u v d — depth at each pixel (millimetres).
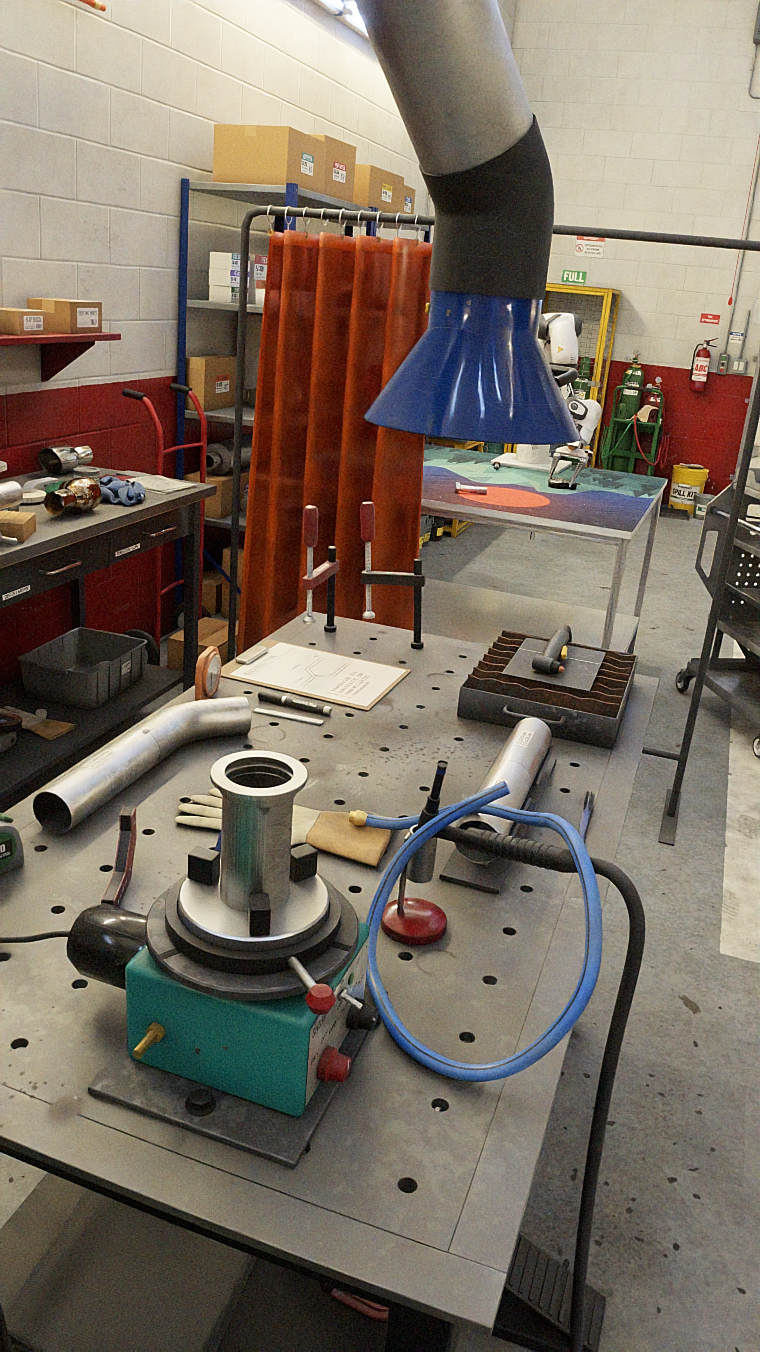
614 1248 1759
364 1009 957
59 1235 1439
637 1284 1693
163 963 856
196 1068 897
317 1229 783
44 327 3010
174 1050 899
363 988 996
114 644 3615
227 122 4110
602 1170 1925
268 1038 853
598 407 3997
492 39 1080
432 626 4293
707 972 2548
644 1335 1602
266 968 846
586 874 962
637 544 7141
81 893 1184
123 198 3552
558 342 3974
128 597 4145
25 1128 850
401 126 6005
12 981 1027
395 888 1251
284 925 869
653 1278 1706
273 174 3790
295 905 898
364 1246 771
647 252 8138
